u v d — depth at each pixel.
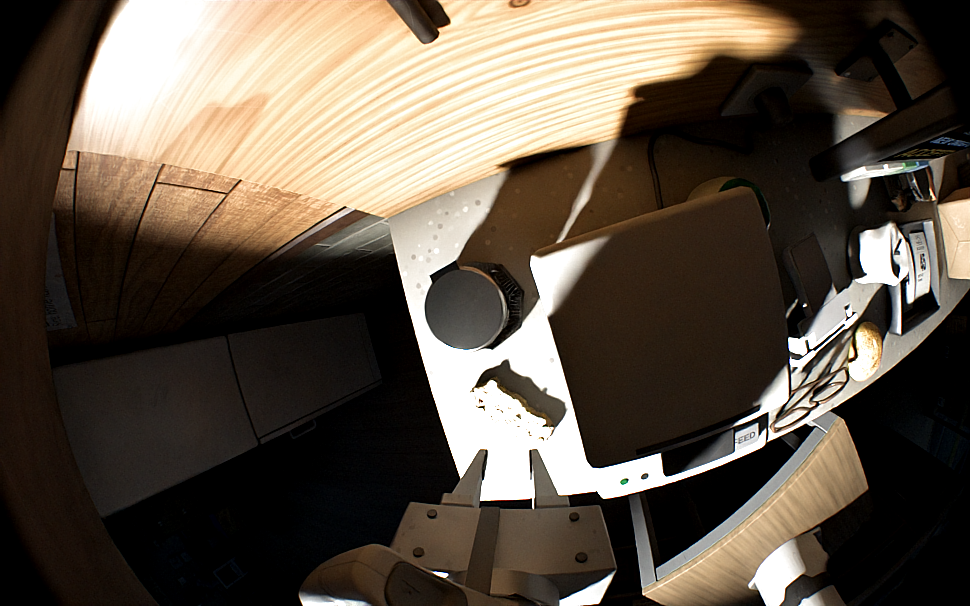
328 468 1.684
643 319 0.139
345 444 1.594
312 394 0.947
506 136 0.218
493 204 0.296
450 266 0.247
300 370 0.927
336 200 0.243
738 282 0.121
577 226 0.274
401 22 0.087
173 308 0.364
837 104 0.115
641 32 0.105
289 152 0.150
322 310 1.103
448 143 0.208
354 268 0.610
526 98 0.169
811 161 0.129
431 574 0.074
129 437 0.309
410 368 1.388
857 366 0.152
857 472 0.175
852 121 0.123
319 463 1.710
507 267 0.298
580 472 0.292
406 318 1.369
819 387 0.192
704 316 0.129
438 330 0.255
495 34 0.107
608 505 1.153
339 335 1.163
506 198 0.292
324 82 0.107
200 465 0.476
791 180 0.189
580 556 0.109
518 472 0.314
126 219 0.119
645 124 0.223
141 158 0.075
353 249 0.476
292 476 1.864
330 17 0.071
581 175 0.267
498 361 0.309
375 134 0.169
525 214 0.287
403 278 0.334
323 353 1.054
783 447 0.852
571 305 0.150
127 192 0.099
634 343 0.142
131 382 0.358
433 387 0.335
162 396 0.436
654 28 0.100
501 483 0.322
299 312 0.962
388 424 1.467
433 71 0.126
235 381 0.672
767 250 0.113
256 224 0.253
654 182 0.240
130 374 0.360
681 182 0.236
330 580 0.060
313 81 0.103
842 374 0.176
